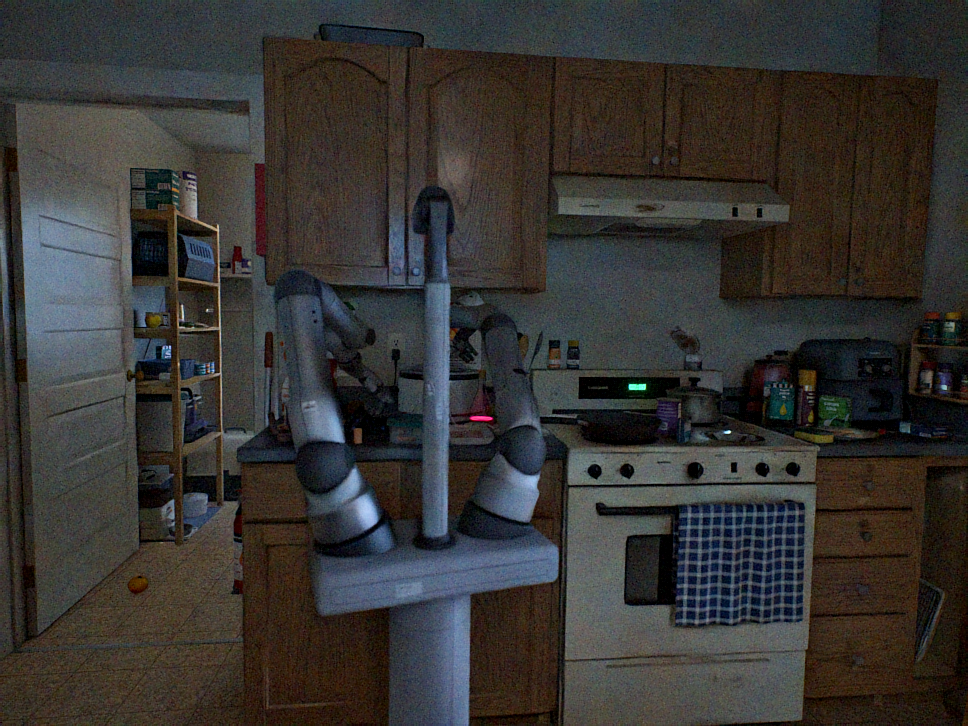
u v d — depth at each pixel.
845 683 1.920
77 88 2.103
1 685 2.096
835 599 1.894
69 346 2.596
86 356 2.731
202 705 1.999
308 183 1.916
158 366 3.481
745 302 2.439
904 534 1.902
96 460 2.820
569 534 1.742
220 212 4.512
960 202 2.045
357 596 1.104
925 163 2.134
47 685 2.098
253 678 1.715
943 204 2.111
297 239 1.926
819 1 2.377
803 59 2.388
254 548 1.687
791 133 2.074
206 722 1.917
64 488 2.563
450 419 2.040
